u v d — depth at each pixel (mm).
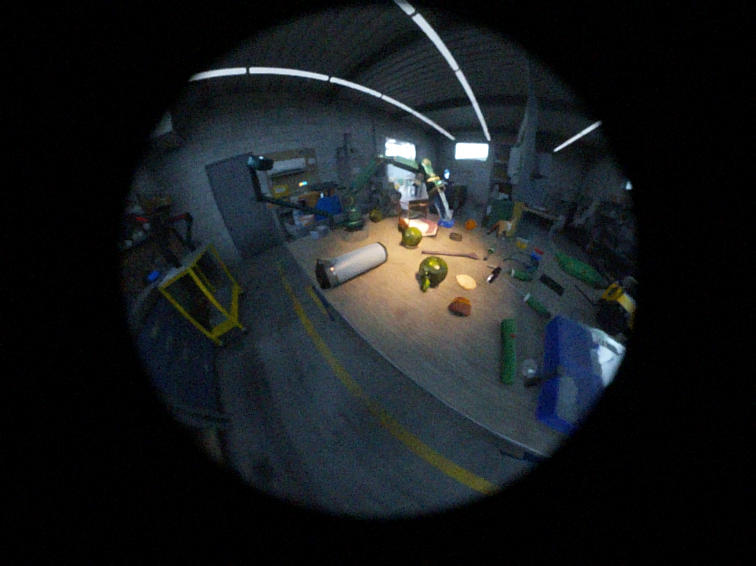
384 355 252
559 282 316
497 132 2938
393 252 585
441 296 369
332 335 1058
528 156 830
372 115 2898
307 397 631
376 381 749
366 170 522
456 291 377
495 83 994
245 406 462
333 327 1124
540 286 328
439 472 228
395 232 763
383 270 488
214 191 1416
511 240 633
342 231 706
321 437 425
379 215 871
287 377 727
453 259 514
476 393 158
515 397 125
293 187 2503
